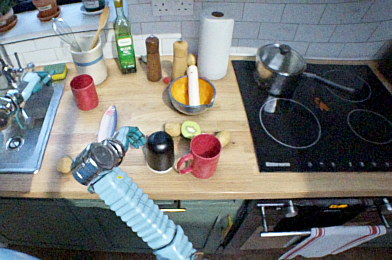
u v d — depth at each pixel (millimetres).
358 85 839
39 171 813
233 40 948
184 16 890
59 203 933
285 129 774
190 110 795
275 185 689
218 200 845
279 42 921
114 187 512
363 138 719
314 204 724
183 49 801
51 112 940
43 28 969
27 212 1059
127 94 941
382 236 1087
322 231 769
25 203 962
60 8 1001
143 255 1540
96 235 1201
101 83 991
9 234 1367
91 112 916
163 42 994
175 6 852
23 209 1015
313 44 900
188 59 953
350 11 781
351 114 774
